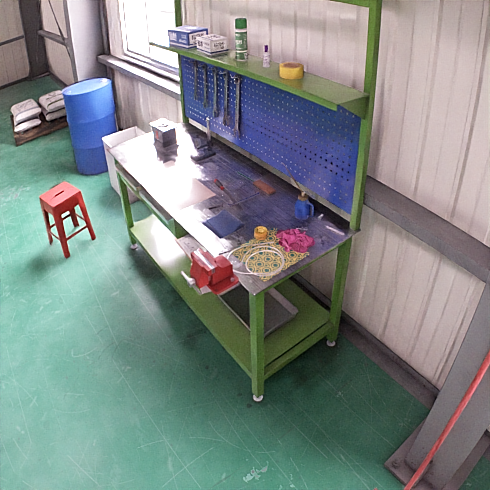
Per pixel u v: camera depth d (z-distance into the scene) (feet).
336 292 7.569
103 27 14.710
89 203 12.871
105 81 13.684
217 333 7.889
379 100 6.230
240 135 8.397
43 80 26.305
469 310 6.105
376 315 8.107
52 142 17.046
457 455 5.102
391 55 5.644
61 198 10.243
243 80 7.806
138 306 9.365
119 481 6.148
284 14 7.164
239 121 8.847
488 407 4.405
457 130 5.263
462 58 4.760
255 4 7.681
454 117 5.226
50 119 17.875
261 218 7.077
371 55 5.180
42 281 10.017
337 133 6.328
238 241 6.564
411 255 6.825
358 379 7.730
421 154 5.911
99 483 6.086
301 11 6.799
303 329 7.920
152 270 10.323
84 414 7.133
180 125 10.357
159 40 8.828
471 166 5.275
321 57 6.810
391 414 7.069
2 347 8.270
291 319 8.127
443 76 5.118
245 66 6.585
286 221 6.996
